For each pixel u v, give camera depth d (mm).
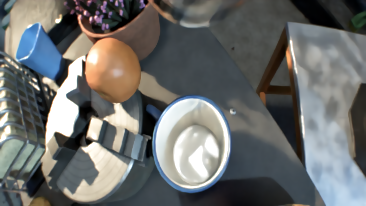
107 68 168
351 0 773
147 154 223
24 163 246
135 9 245
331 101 349
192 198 268
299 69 373
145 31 279
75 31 374
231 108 297
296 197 253
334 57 373
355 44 378
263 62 945
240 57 963
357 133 316
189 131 288
